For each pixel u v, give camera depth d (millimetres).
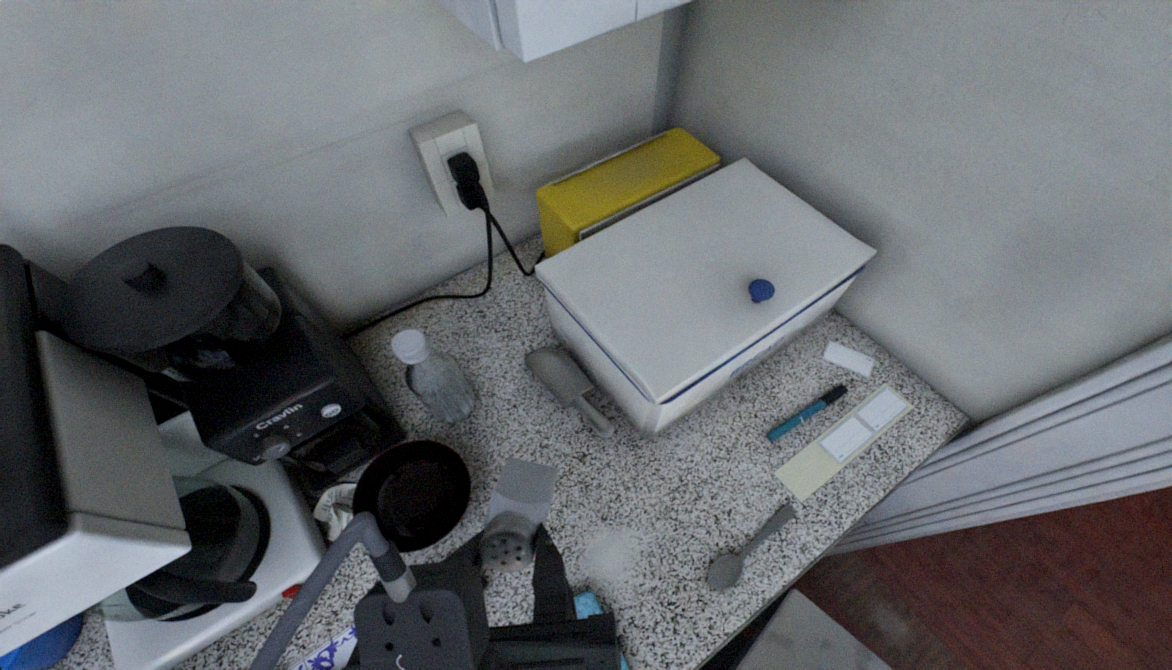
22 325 329
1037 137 419
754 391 654
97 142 393
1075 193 419
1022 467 595
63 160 389
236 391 440
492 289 745
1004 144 440
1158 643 1253
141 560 323
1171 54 331
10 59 330
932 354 628
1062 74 384
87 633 510
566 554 549
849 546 1059
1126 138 375
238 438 431
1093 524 1413
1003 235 482
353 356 642
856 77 513
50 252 429
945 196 507
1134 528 1406
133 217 446
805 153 617
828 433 621
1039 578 1340
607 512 573
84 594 316
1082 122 390
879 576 1344
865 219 599
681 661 496
